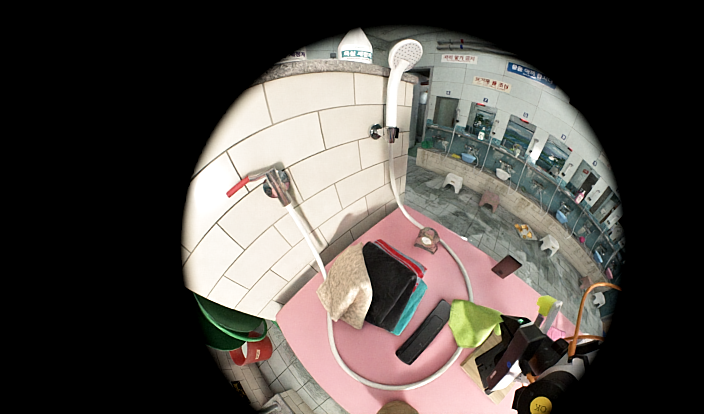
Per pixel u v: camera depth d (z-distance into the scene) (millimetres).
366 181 413
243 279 189
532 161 1240
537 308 319
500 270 381
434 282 384
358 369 231
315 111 154
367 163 367
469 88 1031
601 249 730
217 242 108
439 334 297
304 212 291
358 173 366
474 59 570
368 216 533
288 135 148
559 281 1090
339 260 355
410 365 248
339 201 372
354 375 213
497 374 103
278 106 91
